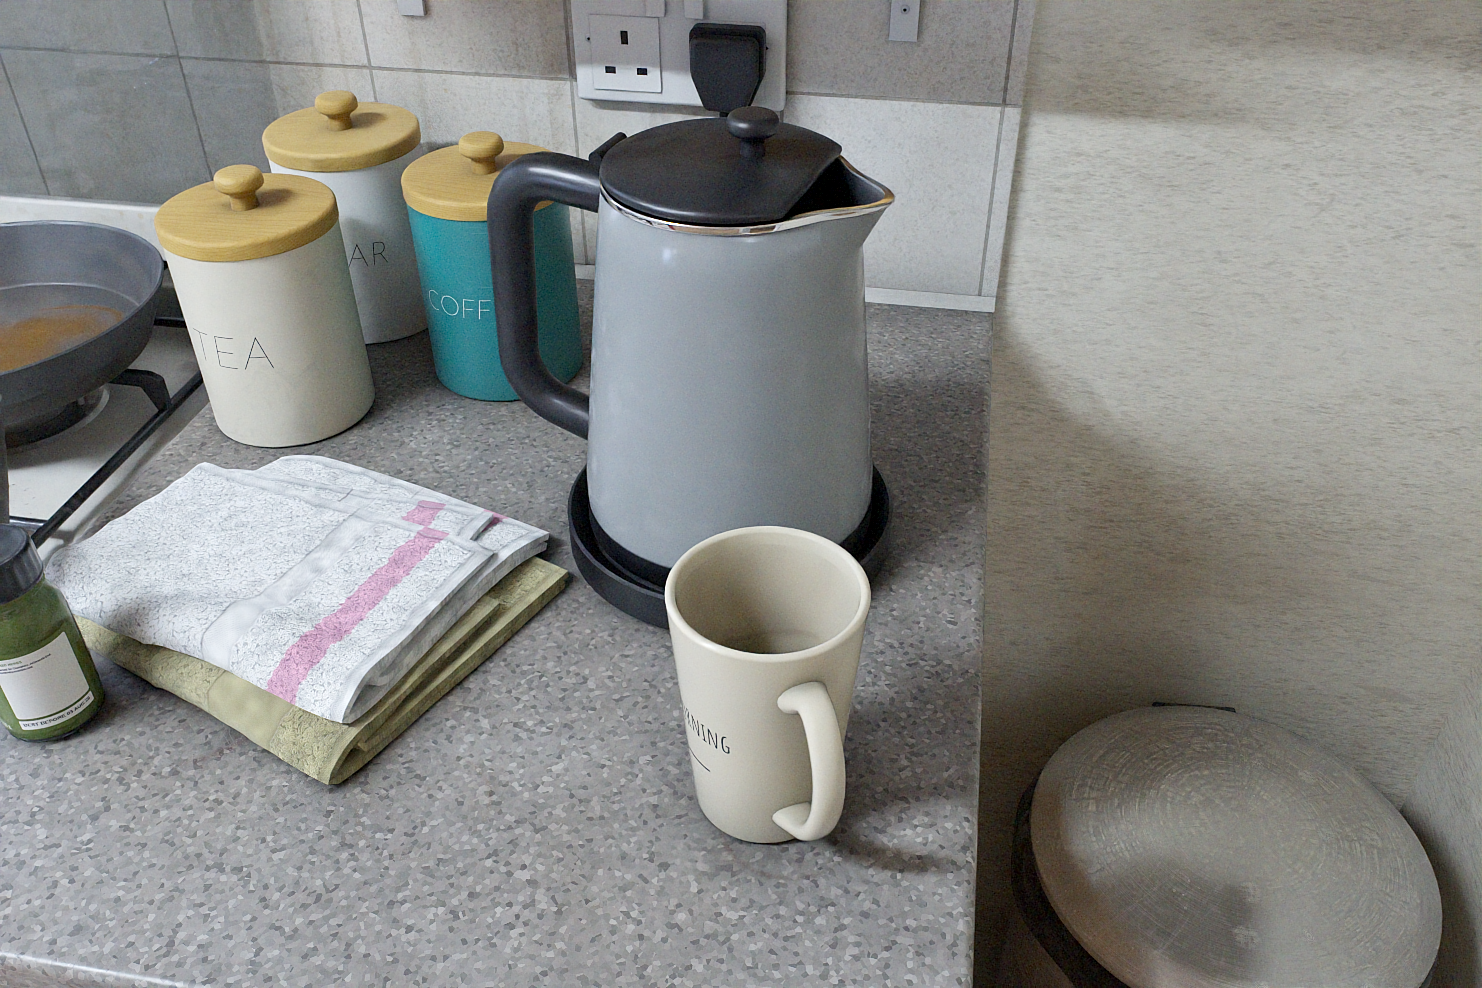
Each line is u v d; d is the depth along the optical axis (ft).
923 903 1.659
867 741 1.888
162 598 1.955
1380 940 2.811
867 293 3.022
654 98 2.798
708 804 1.725
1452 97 2.567
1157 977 2.780
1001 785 4.050
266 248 2.263
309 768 1.810
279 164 2.617
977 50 2.650
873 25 2.656
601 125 2.898
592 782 1.824
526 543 2.176
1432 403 2.985
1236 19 2.550
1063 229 2.884
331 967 1.582
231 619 1.899
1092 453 3.234
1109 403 3.137
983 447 2.523
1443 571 3.264
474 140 2.450
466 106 2.927
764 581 1.713
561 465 2.468
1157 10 2.566
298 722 1.843
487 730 1.906
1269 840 2.979
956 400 2.662
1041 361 3.099
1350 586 3.344
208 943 1.609
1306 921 2.824
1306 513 3.231
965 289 2.988
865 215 1.793
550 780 1.827
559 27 2.776
